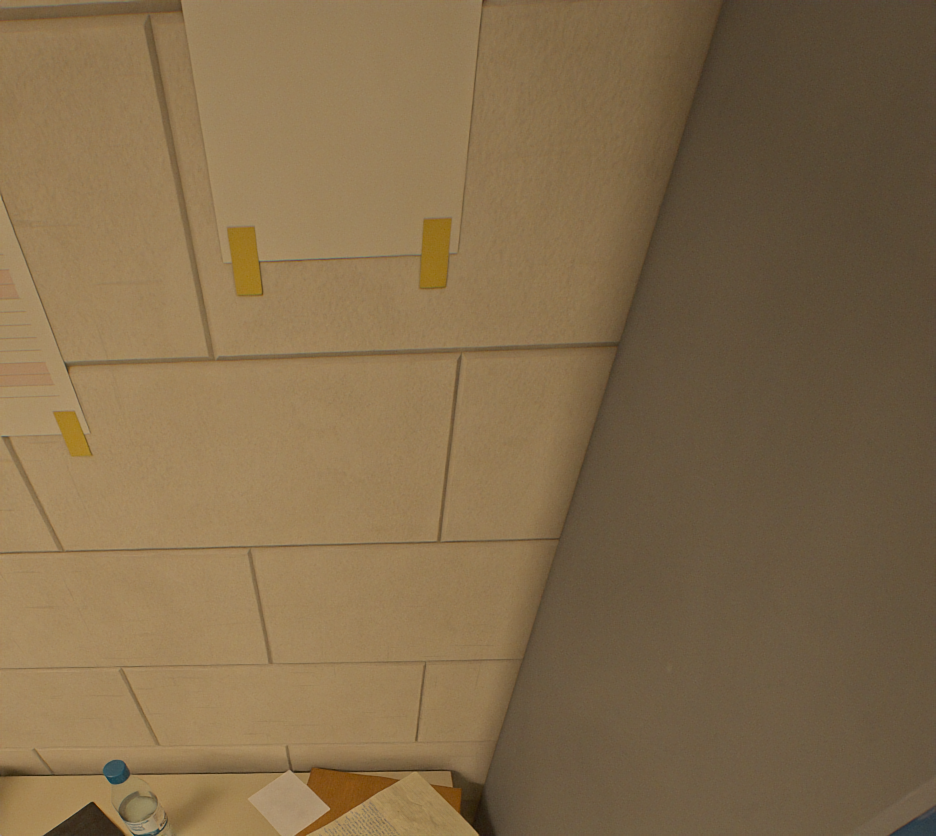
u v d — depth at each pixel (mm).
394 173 424
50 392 546
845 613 273
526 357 520
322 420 565
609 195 434
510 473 607
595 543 562
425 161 419
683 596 410
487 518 649
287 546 683
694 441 395
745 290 341
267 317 497
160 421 567
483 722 945
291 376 534
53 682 875
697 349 390
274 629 785
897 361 246
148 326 503
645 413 461
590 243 456
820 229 286
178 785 1024
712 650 377
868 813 262
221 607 755
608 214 442
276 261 467
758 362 331
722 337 363
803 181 296
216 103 397
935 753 231
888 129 249
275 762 1043
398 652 818
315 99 395
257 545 679
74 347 517
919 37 234
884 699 254
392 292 482
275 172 424
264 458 596
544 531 661
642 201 436
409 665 839
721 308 364
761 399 329
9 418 565
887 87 249
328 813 968
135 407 557
